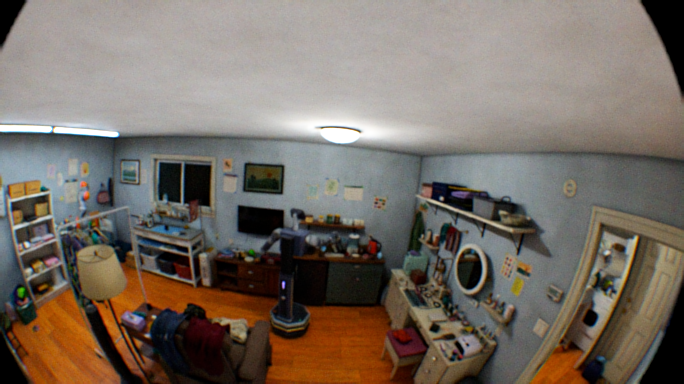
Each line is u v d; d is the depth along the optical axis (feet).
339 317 9.384
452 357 4.028
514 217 4.062
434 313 6.245
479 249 5.526
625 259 3.483
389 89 2.438
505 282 4.524
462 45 1.186
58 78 0.933
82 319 3.849
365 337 8.035
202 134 9.234
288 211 10.979
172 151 10.191
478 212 5.217
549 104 1.505
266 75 2.283
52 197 4.778
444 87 2.042
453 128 3.828
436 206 9.147
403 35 1.262
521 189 4.471
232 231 10.936
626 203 1.350
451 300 6.873
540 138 2.787
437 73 1.754
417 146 7.504
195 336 3.299
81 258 2.377
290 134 8.015
